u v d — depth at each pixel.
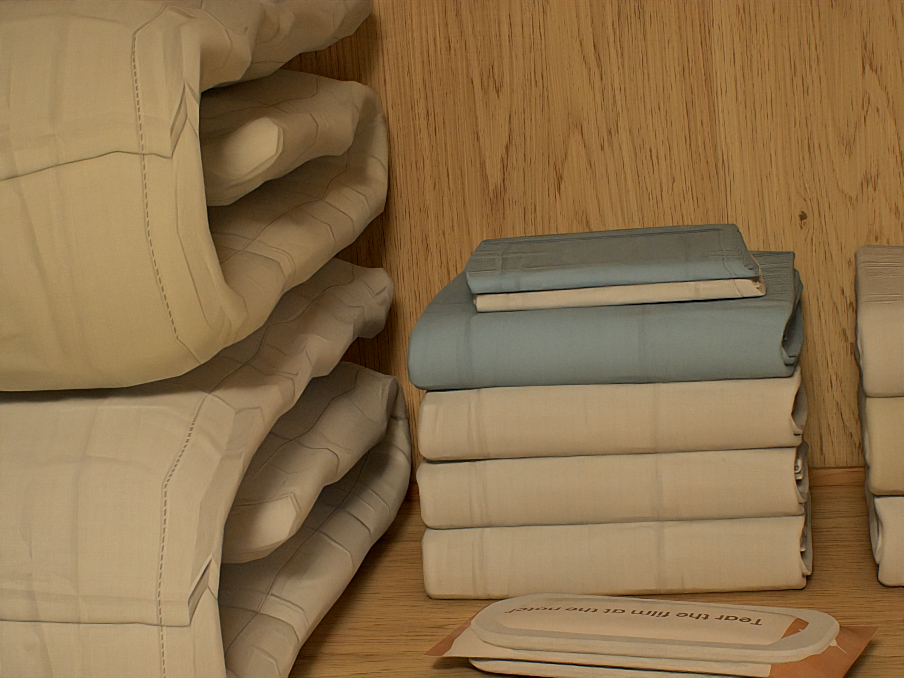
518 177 1.927
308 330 1.616
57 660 1.272
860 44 1.865
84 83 1.237
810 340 1.918
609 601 1.526
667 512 1.644
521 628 1.497
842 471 1.927
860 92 1.872
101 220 1.232
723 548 1.636
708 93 1.890
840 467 1.931
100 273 1.245
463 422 1.648
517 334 1.631
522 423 1.638
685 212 1.912
